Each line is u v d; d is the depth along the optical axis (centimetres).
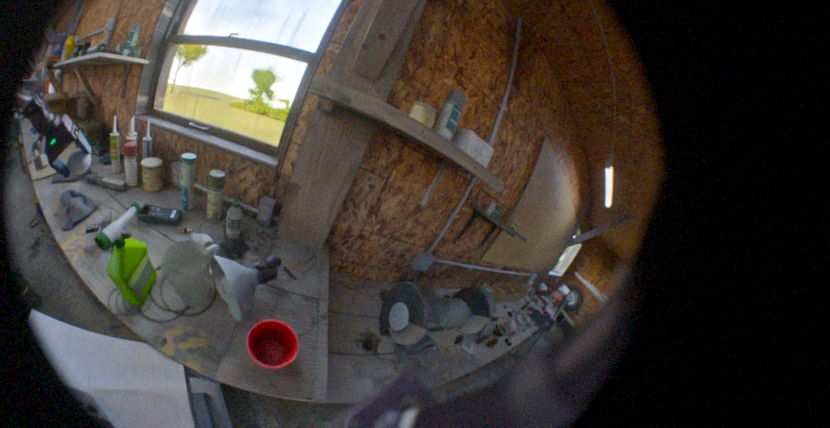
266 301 40.7
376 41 36.6
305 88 53.5
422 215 73.7
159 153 59.0
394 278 89.4
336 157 57.4
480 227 78.7
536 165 61.7
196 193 67.6
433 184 67.7
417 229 76.6
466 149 45.4
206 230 52.7
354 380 35.8
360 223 74.2
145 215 37.6
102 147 42.0
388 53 38.8
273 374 23.2
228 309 33.2
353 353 46.0
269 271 40.0
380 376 38.3
